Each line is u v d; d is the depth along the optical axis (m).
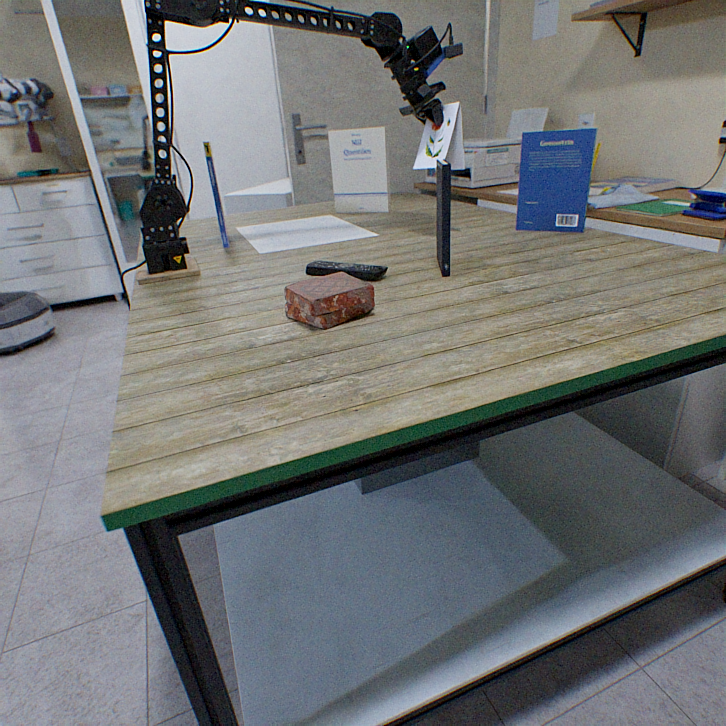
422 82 1.115
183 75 3.053
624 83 1.788
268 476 0.463
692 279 0.849
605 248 1.076
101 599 1.223
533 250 1.104
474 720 0.918
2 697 1.020
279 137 3.407
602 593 0.884
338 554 1.008
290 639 0.847
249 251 1.307
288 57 2.073
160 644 1.102
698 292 0.790
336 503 1.145
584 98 1.960
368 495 1.162
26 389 2.336
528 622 0.844
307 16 1.011
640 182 1.668
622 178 1.785
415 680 0.770
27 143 3.345
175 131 3.120
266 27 3.127
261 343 0.729
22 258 3.195
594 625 0.851
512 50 2.259
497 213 1.550
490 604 0.880
